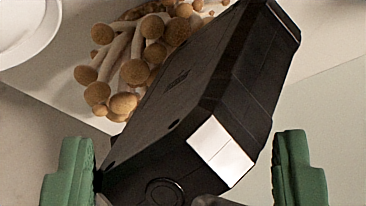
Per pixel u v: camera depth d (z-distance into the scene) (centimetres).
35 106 75.7
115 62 45.2
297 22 48.2
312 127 54.0
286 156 26.3
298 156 26.1
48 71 51.2
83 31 47.0
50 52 49.0
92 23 46.3
